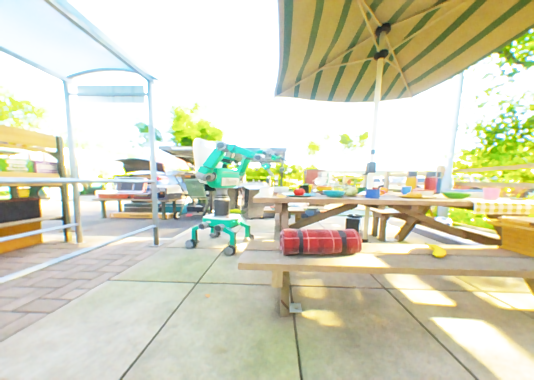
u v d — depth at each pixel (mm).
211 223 1773
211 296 1039
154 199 1773
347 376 621
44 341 736
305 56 1464
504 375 632
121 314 890
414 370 645
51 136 1749
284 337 773
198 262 1468
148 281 1191
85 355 680
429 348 732
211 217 1782
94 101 1733
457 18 1180
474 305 997
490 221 905
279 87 1979
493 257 811
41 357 670
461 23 1196
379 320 877
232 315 894
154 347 717
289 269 716
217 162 1517
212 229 2089
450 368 654
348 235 807
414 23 1282
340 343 748
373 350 719
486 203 1060
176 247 1793
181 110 17938
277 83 1827
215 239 2051
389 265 716
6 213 1571
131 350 703
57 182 984
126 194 2973
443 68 1542
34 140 1628
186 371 629
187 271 1320
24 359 662
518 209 1051
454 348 733
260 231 2406
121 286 1122
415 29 1318
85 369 630
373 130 1417
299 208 2227
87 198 6120
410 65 1642
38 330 789
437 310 953
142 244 1857
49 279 1188
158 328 810
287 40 1227
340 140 9438
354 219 2230
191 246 1752
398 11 1198
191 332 790
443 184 3202
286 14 1045
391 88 1950
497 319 895
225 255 1615
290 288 1137
